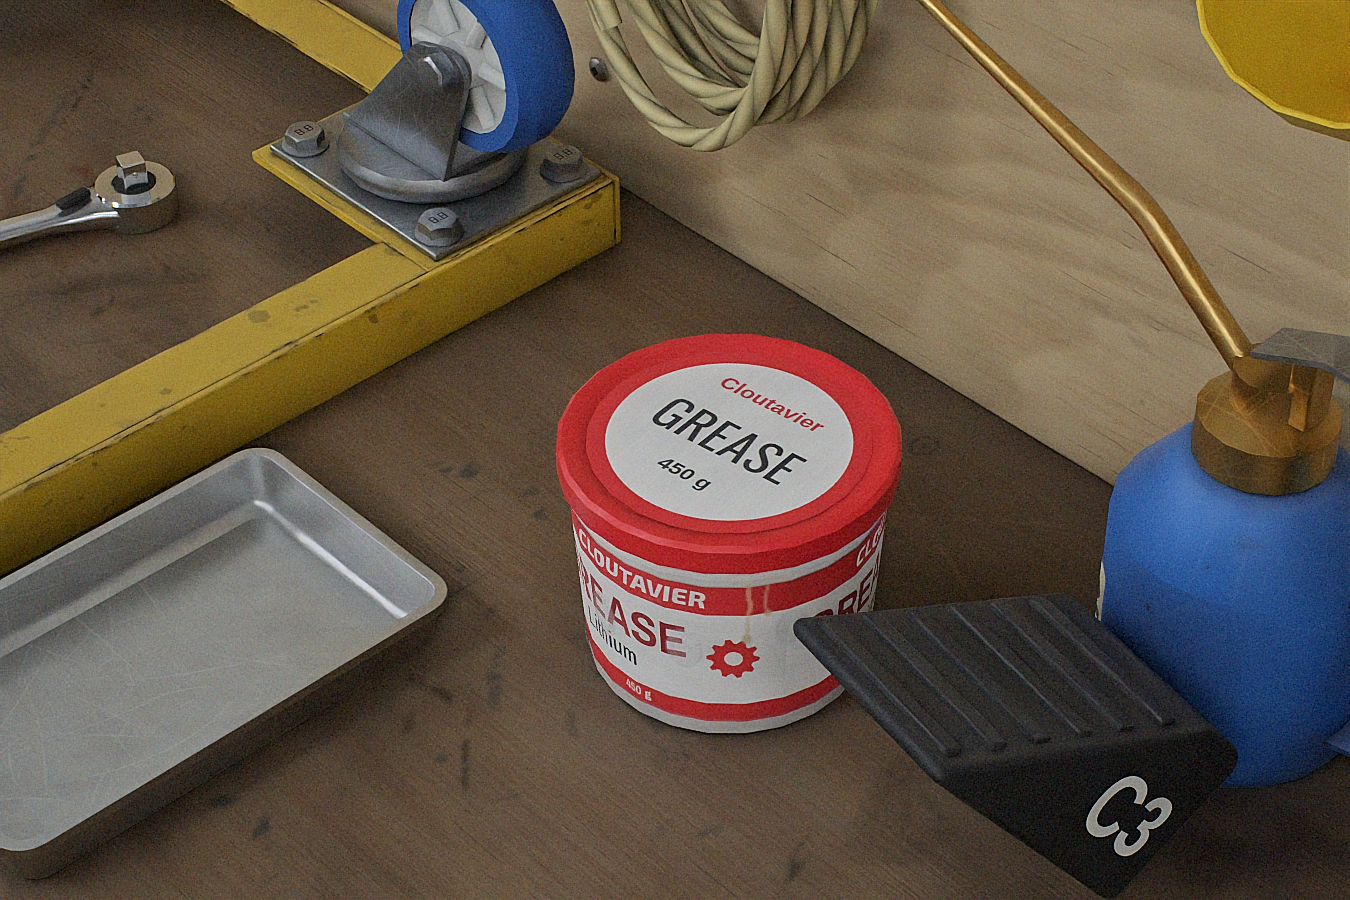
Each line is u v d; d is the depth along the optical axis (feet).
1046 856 2.551
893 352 3.347
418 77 3.308
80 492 3.081
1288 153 2.729
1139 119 2.861
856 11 2.992
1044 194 3.019
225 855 2.742
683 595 2.724
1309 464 2.621
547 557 3.074
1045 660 2.598
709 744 2.851
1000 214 3.087
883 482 2.734
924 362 3.307
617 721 2.878
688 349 2.905
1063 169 2.979
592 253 3.499
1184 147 2.831
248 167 3.669
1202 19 2.251
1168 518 2.677
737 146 3.393
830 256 3.352
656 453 2.779
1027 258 3.087
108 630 2.985
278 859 2.737
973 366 3.242
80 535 3.110
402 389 3.305
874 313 3.337
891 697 2.453
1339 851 2.731
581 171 3.450
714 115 3.400
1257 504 2.638
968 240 3.148
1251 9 2.307
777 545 2.668
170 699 2.904
